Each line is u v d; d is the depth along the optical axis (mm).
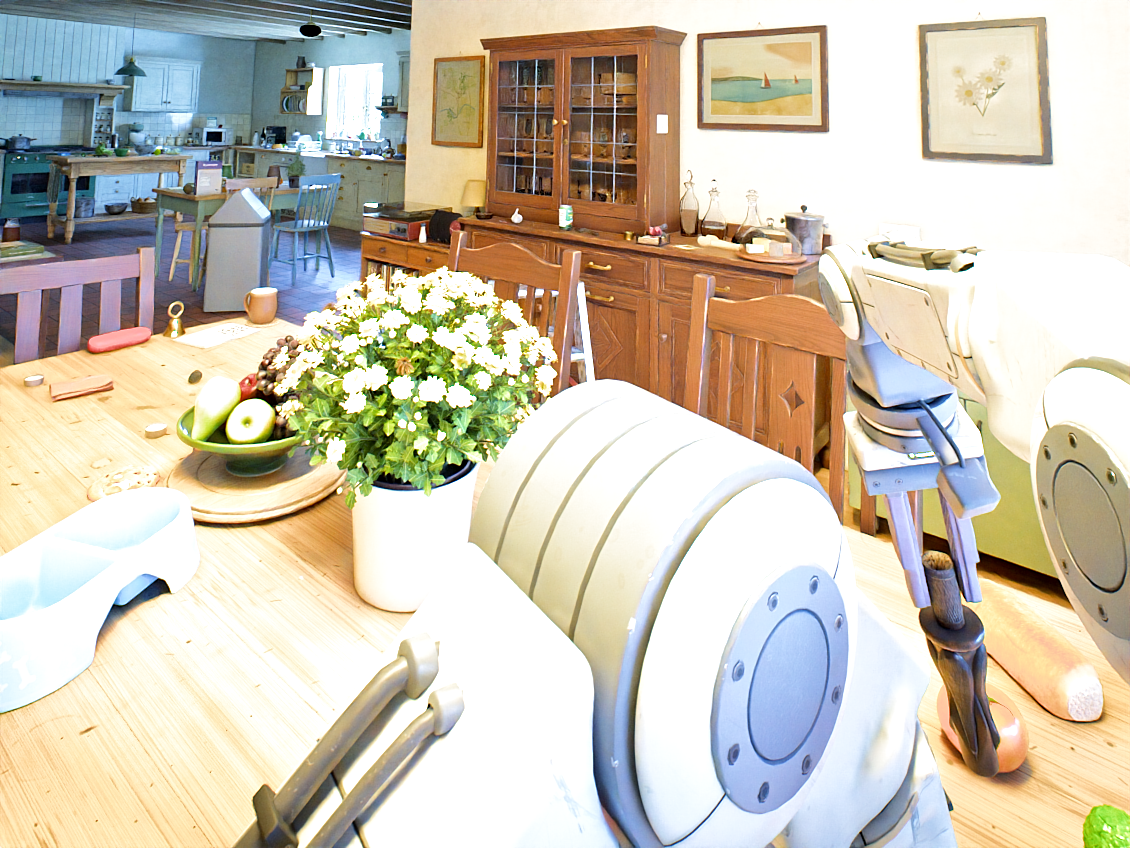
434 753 159
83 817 643
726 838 159
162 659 831
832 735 182
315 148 10256
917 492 1100
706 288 1404
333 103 10223
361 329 922
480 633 178
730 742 157
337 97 10280
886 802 210
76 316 1956
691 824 154
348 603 933
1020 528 2114
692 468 183
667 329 2936
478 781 150
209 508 1105
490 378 904
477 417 956
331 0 6851
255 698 778
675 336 2920
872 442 492
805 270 2652
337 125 10113
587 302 3213
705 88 3430
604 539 177
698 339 1389
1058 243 2512
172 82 10254
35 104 9204
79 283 1971
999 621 856
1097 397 206
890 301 402
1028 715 777
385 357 1020
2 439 1375
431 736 163
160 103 10112
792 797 168
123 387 1646
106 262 2027
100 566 896
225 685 795
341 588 962
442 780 153
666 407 220
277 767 696
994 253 301
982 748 504
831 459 1198
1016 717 709
